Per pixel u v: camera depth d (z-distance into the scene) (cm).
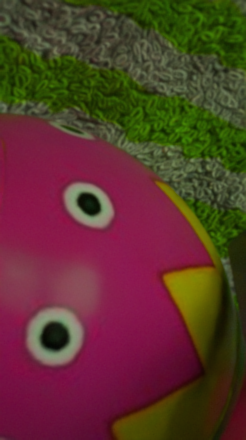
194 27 11.5
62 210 9.2
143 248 9.5
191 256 10.0
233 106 12.4
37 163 9.5
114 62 11.7
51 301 8.8
